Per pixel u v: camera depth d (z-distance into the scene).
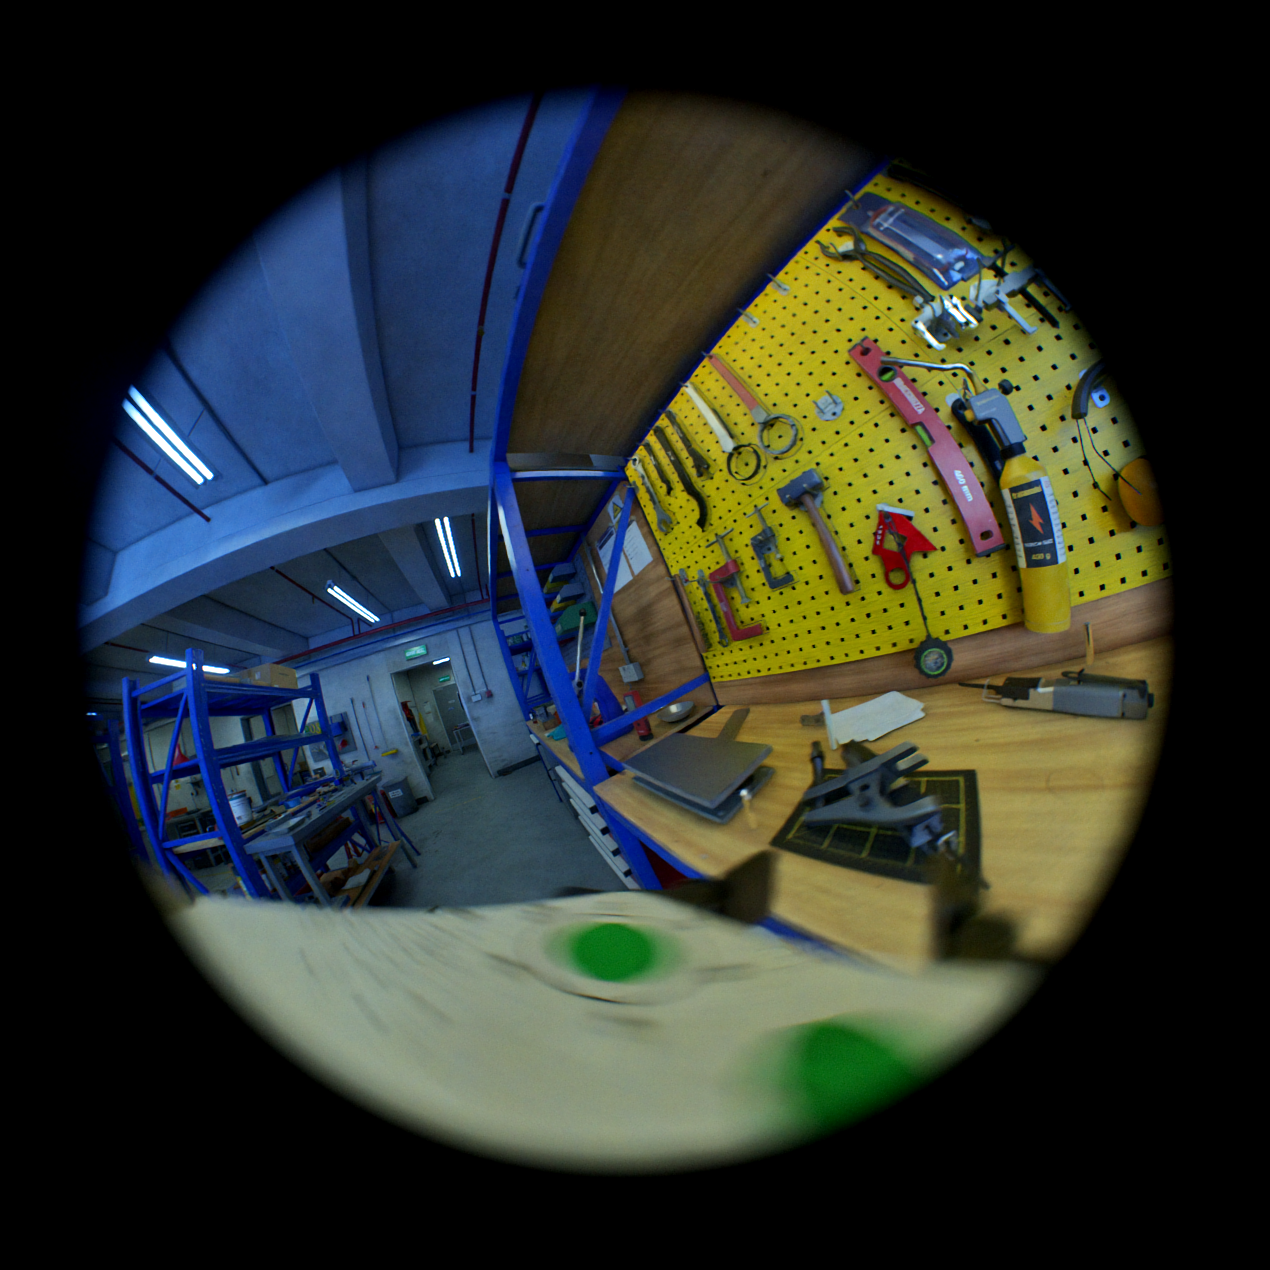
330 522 0.953
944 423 0.183
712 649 0.856
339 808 0.829
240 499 0.546
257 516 0.633
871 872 0.132
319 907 0.460
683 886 0.063
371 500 1.064
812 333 0.279
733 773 0.370
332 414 0.551
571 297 0.307
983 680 0.228
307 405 0.532
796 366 0.348
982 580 0.212
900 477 0.291
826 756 0.360
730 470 0.585
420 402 0.978
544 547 1.527
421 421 1.103
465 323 0.674
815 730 0.458
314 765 2.067
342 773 1.286
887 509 0.323
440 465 1.318
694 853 0.286
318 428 0.683
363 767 1.557
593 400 0.643
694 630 0.841
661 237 0.192
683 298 0.348
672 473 0.798
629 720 0.743
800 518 0.499
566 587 1.552
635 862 0.601
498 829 1.882
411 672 6.680
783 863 0.207
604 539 1.281
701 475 0.667
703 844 0.298
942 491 0.234
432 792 2.950
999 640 0.202
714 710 0.961
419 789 2.836
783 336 0.328
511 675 2.349
